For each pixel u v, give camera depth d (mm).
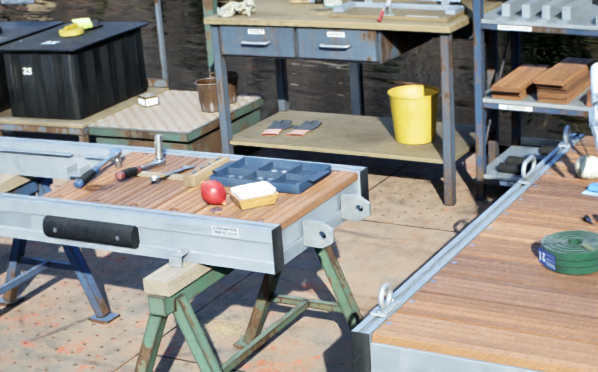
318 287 4822
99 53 6384
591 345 2839
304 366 4200
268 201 3449
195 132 6028
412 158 5594
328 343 4352
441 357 2903
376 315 3065
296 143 5920
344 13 5511
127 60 6619
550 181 3954
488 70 5827
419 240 5219
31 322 4714
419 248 5133
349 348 4303
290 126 6180
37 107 6454
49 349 4474
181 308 3403
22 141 4334
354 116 6316
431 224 5390
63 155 4215
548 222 3604
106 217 3541
